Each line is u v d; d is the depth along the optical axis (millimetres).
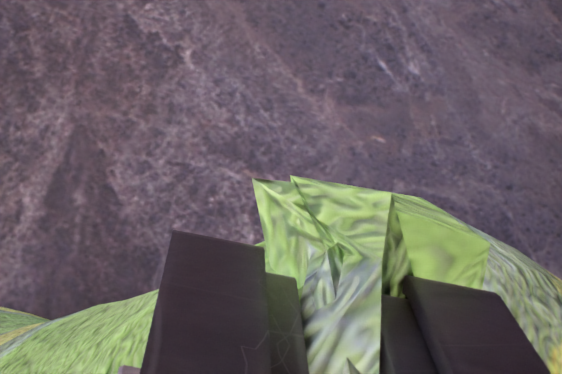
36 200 480
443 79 558
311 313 56
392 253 62
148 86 516
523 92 566
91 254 476
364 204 63
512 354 52
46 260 471
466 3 581
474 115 553
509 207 537
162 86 518
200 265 55
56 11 520
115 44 520
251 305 51
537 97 567
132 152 500
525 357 52
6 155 485
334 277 58
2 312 211
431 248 69
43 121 496
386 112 542
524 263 83
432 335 53
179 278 53
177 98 517
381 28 561
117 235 483
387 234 62
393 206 63
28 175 484
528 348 54
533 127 559
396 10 568
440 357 51
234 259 57
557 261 531
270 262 73
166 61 523
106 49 518
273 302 56
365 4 565
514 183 543
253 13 546
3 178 481
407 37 563
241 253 59
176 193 497
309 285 61
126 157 499
